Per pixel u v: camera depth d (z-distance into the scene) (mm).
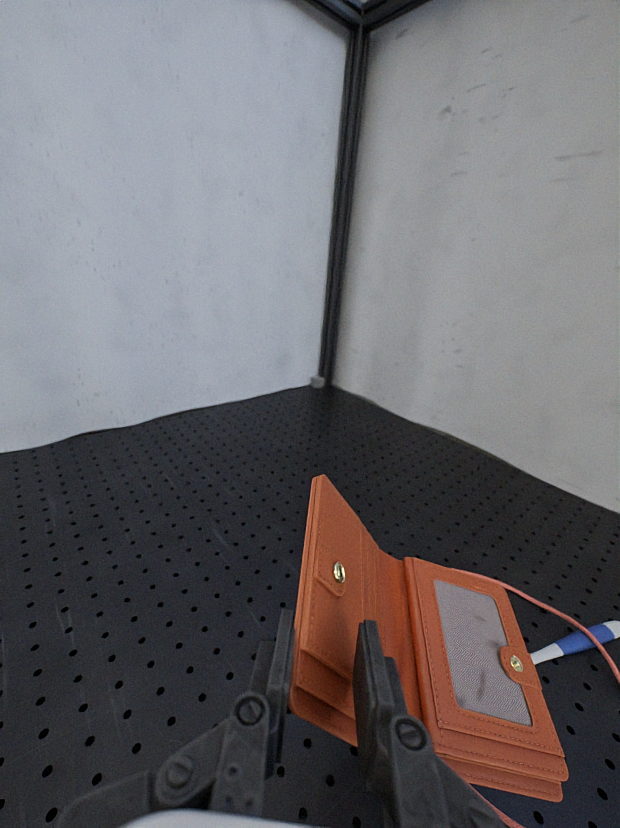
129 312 608
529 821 231
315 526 171
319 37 646
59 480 513
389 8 600
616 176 465
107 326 594
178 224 615
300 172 723
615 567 438
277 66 616
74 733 254
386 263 770
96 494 491
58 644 308
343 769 247
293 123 673
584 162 488
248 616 343
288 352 890
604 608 383
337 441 684
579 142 487
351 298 870
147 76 512
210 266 676
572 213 510
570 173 502
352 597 175
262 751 93
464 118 580
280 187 703
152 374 681
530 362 595
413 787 88
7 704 267
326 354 928
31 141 464
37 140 467
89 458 570
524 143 532
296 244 782
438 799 86
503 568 427
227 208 655
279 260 765
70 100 467
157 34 504
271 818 223
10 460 549
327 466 599
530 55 502
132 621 336
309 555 160
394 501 525
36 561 384
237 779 86
